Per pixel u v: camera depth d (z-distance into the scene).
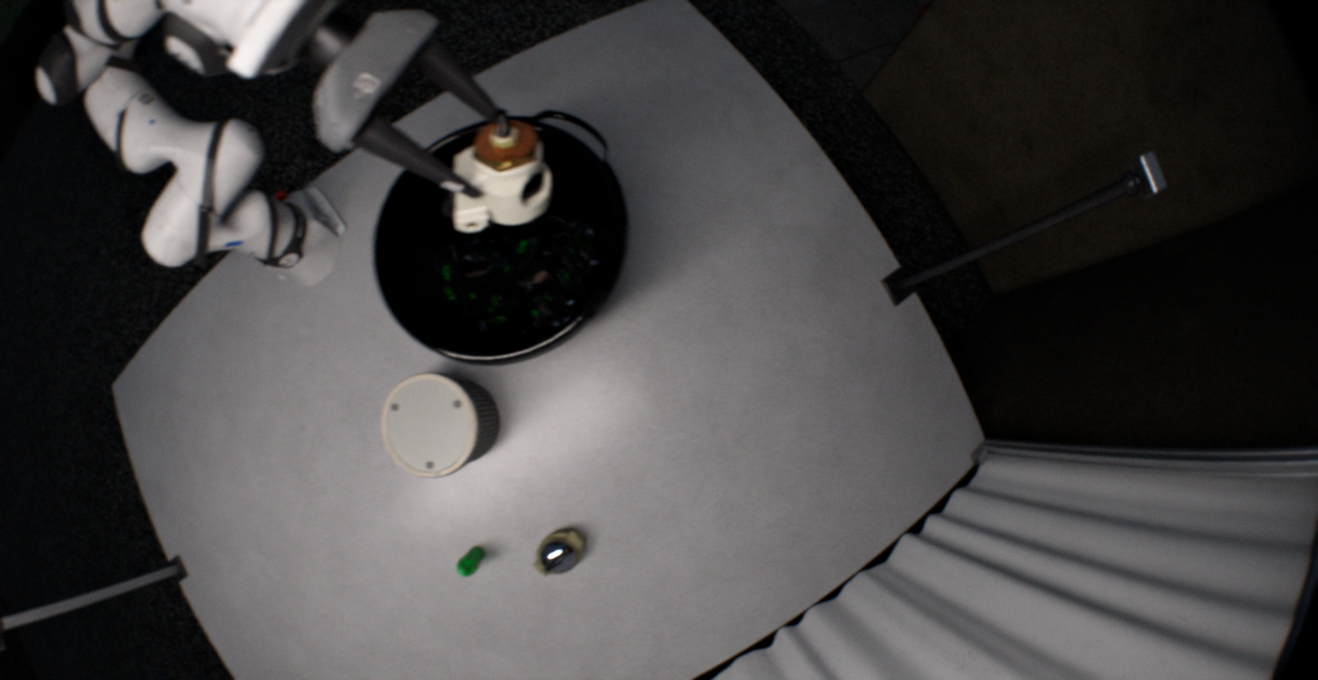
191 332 0.796
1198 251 0.491
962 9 1.023
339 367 0.787
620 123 0.837
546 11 1.880
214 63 0.234
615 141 0.833
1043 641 0.315
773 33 1.868
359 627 0.729
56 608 0.305
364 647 0.724
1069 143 0.943
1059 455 0.528
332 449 0.770
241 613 0.724
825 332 0.792
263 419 0.775
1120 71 0.579
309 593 0.735
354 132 0.267
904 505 0.754
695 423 0.775
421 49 0.306
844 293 0.800
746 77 0.852
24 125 2.092
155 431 0.769
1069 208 0.350
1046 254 1.299
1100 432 0.557
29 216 1.865
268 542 0.746
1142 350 0.571
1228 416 0.231
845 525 0.752
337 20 0.235
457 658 0.725
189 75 1.914
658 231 0.812
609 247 0.544
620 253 0.514
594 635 0.733
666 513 0.758
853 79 1.835
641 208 0.817
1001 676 0.314
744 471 0.766
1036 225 0.415
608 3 1.885
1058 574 0.378
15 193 1.929
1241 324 0.256
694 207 0.817
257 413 0.776
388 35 0.268
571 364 0.787
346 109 0.257
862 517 0.753
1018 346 1.150
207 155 0.431
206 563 0.735
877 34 1.877
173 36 0.184
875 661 0.505
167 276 1.747
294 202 0.726
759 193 0.821
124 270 1.758
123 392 0.779
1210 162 0.380
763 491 0.761
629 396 0.780
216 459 0.764
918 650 0.468
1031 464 0.613
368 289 0.803
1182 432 0.336
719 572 0.746
